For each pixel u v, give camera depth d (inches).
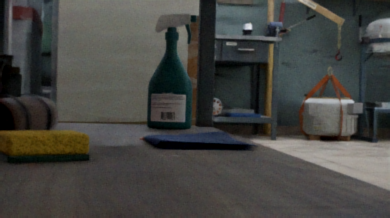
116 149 34.75
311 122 202.22
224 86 222.18
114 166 27.10
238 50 194.65
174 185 22.20
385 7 231.03
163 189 21.22
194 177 24.42
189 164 28.71
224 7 221.62
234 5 222.17
